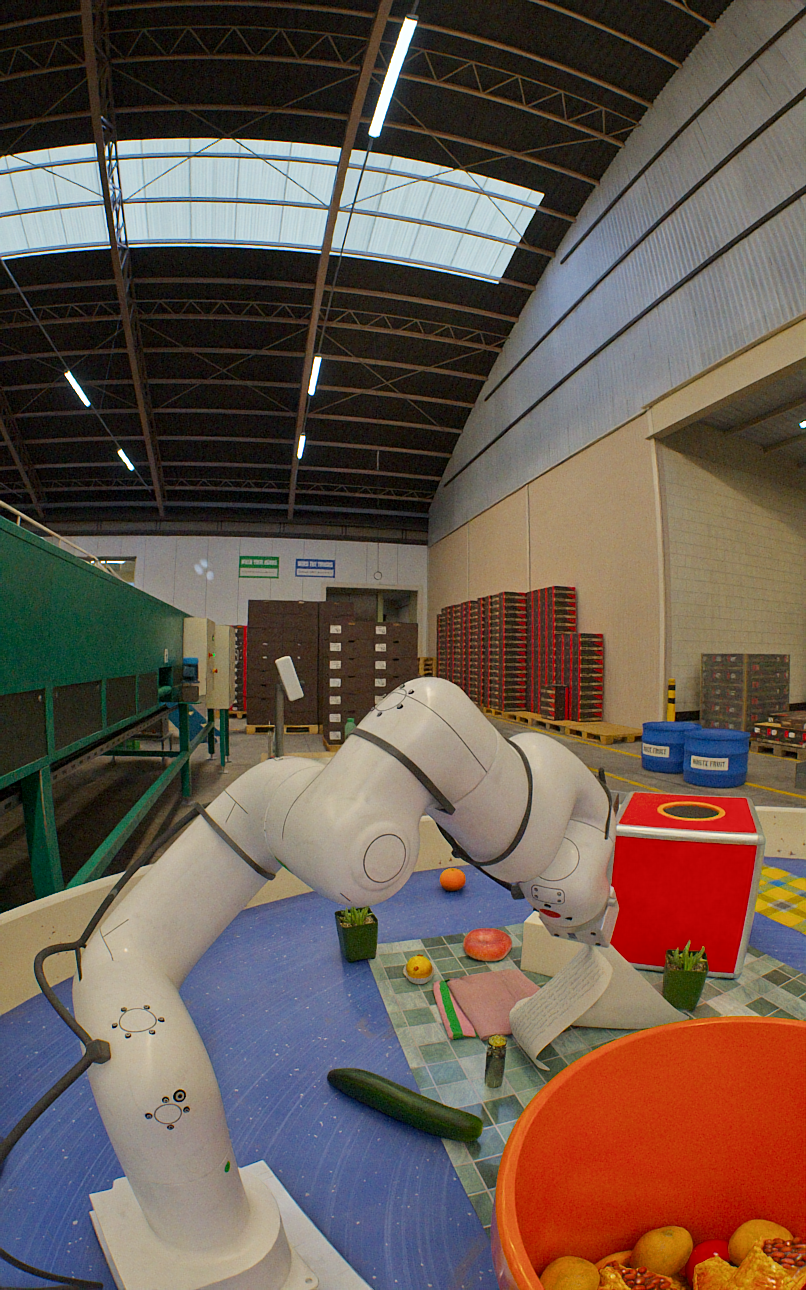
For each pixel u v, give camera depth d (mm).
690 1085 258
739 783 4895
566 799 412
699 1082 257
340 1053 571
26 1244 189
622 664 9153
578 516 10503
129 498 17921
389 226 9966
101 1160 323
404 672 7263
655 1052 263
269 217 9333
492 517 14805
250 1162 370
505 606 11532
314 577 19616
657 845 744
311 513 19872
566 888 425
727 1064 254
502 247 10654
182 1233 198
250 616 8701
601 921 493
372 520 20526
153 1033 231
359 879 289
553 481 11454
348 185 8780
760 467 8817
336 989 724
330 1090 499
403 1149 410
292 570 19390
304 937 884
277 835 324
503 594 11567
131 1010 246
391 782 312
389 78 3072
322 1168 375
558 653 10271
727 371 6294
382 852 296
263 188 8556
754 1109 237
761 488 8801
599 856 446
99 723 1967
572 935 534
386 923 956
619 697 9220
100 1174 304
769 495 8867
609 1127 249
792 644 8992
